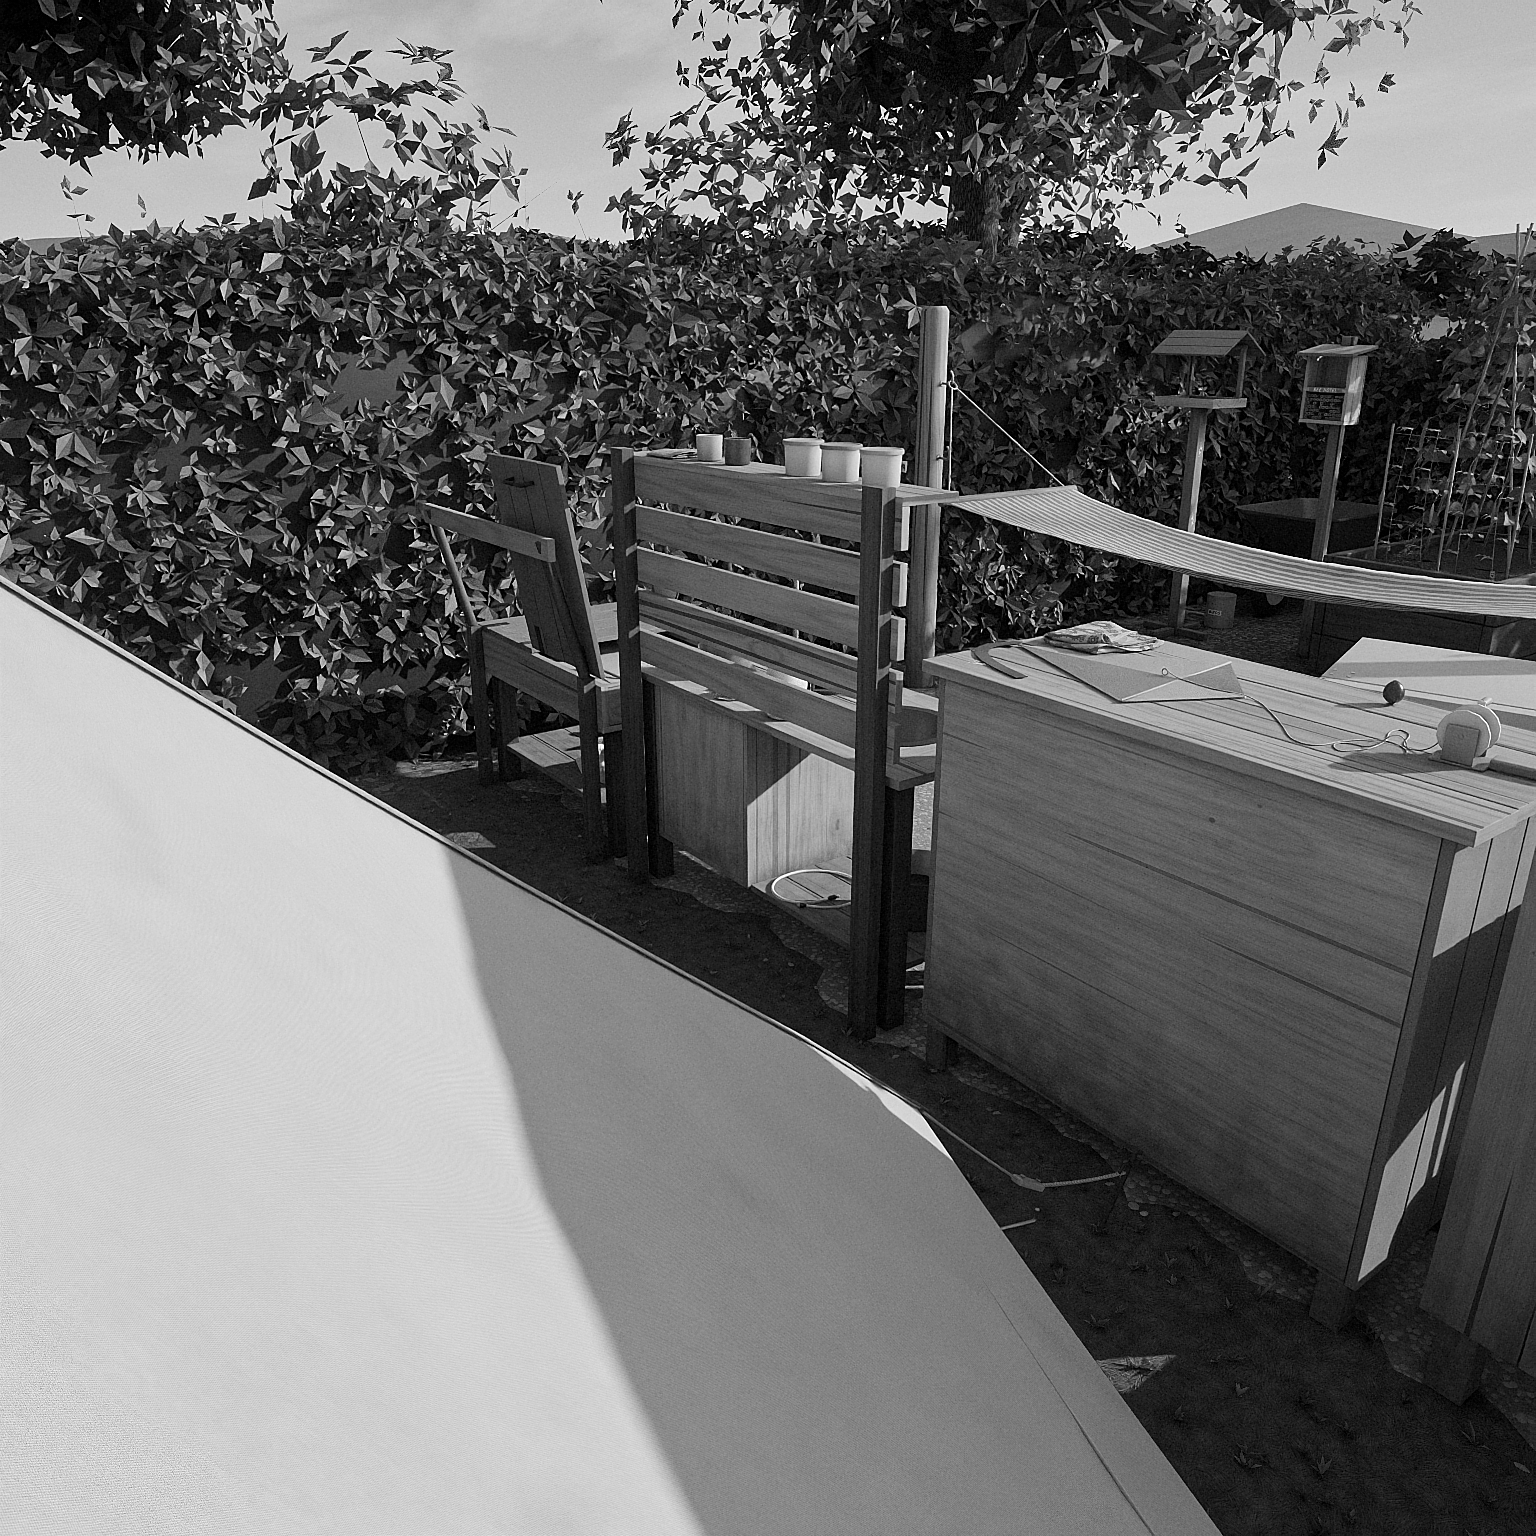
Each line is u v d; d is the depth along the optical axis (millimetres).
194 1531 372
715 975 2990
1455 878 1617
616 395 4598
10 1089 496
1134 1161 2117
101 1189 484
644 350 4667
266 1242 535
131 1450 382
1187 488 6053
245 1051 654
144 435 3694
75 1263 437
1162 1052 2076
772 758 3053
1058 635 2438
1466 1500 1612
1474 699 2250
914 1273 1100
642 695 3511
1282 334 6824
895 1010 2746
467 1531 463
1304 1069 1848
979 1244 1338
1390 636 5285
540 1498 509
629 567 3160
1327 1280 1893
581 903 3364
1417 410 7213
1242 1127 1967
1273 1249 2082
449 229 4060
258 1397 448
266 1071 652
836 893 3065
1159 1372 1834
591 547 4714
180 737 915
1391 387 7246
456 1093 794
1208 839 1911
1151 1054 2097
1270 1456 1688
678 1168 944
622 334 4531
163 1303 454
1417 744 1869
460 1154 732
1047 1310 1315
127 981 631
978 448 5708
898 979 2721
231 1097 611
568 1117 881
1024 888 2272
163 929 701
